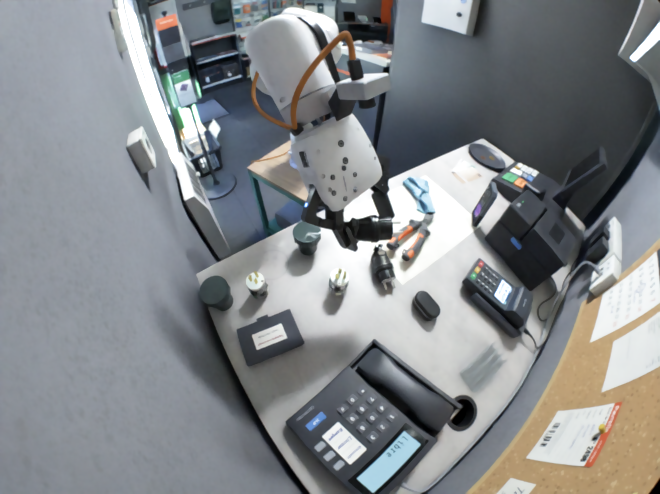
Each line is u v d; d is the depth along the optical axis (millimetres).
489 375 356
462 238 555
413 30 875
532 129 673
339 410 311
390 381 315
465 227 577
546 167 688
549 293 446
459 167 739
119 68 415
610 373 127
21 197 76
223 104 2886
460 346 398
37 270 82
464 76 819
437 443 294
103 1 253
